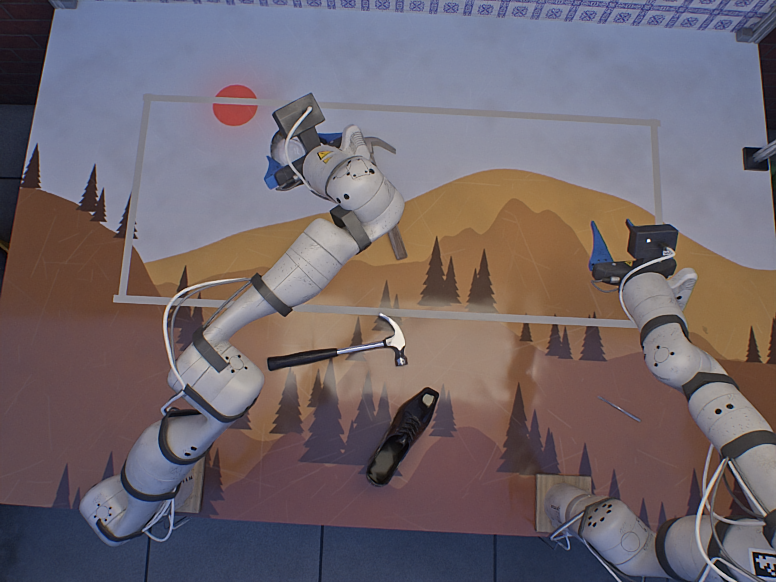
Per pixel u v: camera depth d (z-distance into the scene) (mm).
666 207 1362
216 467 1248
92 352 1294
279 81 1421
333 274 723
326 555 1882
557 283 1327
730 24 1421
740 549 676
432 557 1882
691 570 731
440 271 1331
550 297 1320
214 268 1331
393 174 1375
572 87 1420
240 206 1360
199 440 735
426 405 1238
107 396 1276
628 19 1430
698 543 617
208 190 1367
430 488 1241
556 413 1271
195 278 1327
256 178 1373
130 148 1387
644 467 1250
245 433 1262
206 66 1428
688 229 1352
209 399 683
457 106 1409
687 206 1363
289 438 1260
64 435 1260
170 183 1370
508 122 1402
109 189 1367
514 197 1365
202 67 1428
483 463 1251
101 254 1337
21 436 1259
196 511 1218
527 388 1282
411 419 1206
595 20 1443
